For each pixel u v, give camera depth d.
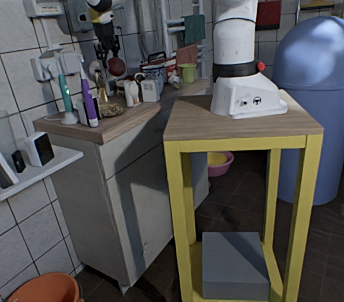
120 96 1.263
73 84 1.210
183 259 0.894
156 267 1.413
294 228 0.798
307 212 0.766
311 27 1.400
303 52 1.397
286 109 0.781
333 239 1.473
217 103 0.809
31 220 1.147
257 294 1.022
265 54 2.521
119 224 1.080
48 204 1.204
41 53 1.067
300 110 0.781
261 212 1.722
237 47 0.722
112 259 1.203
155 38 1.638
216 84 0.798
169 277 1.351
